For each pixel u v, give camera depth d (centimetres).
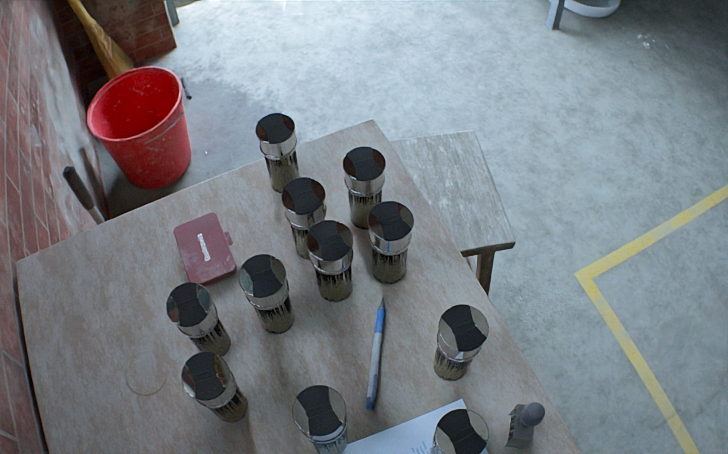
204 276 71.5
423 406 64.0
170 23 203.5
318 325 69.6
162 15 198.6
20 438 55.4
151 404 63.8
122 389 64.7
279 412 63.7
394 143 125.4
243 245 75.8
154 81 170.2
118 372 65.9
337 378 66.0
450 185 119.2
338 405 52.8
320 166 82.8
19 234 82.9
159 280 73.0
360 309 70.8
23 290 71.8
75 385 64.6
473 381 65.5
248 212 78.6
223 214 78.5
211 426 62.6
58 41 164.6
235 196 80.1
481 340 56.3
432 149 124.5
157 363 66.7
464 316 57.8
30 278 72.9
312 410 52.6
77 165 145.0
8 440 52.1
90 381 65.0
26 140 102.5
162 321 69.8
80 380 65.0
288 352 67.8
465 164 122.2
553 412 63.0
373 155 69.0
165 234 76.8
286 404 64.2
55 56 154.2
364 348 68.0
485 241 111.9
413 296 71.6
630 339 146.5
